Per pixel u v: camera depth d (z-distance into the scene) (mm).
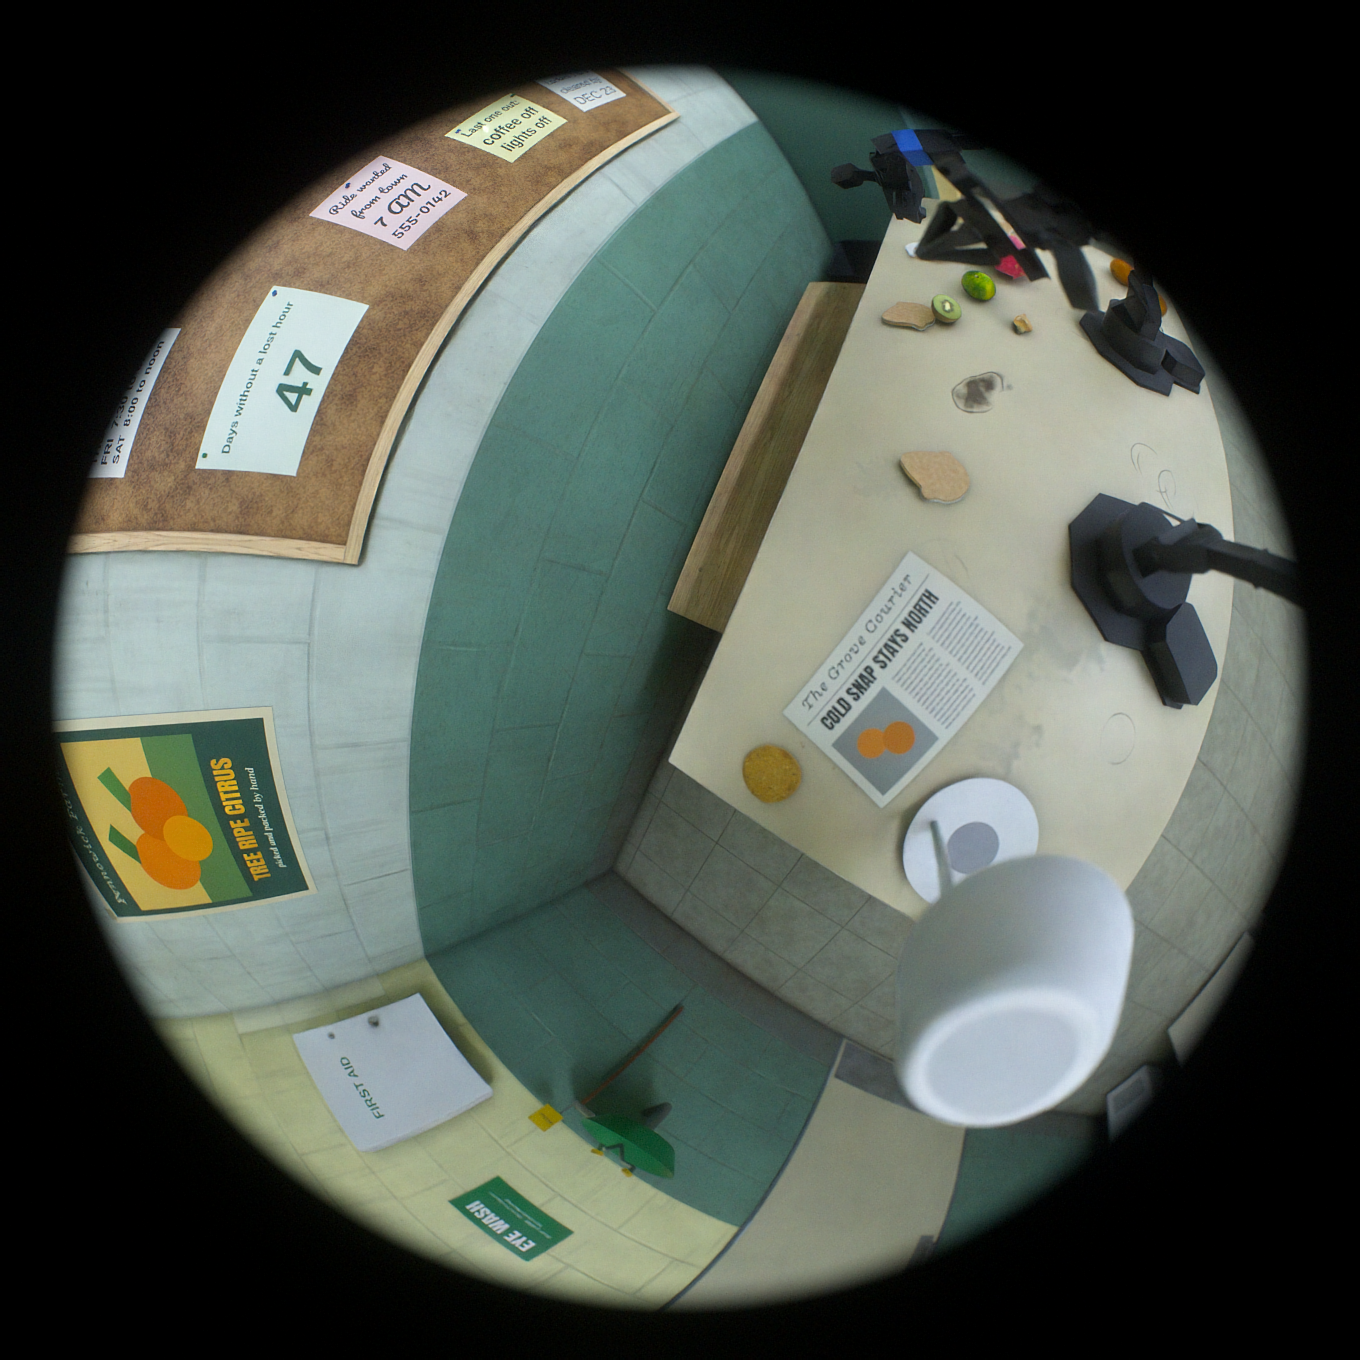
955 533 360
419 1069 426
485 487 508
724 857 1372
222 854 269
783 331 785
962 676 364
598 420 593
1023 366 242
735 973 1312
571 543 710
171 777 174
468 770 759
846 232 525
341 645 427
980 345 273
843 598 448
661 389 649
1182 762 161
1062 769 289
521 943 1107
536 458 549
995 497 322
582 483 652
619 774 1319
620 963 1199
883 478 404
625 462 700
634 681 1124
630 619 975
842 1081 809
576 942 1219
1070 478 250
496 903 1062
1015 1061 63
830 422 433
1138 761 216
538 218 215
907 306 311
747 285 588
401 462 376
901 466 388
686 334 593
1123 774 230
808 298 655
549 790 1036
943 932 163
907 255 274
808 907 1181
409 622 515
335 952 538
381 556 426
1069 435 232
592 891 1513
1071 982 65
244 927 295
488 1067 601
